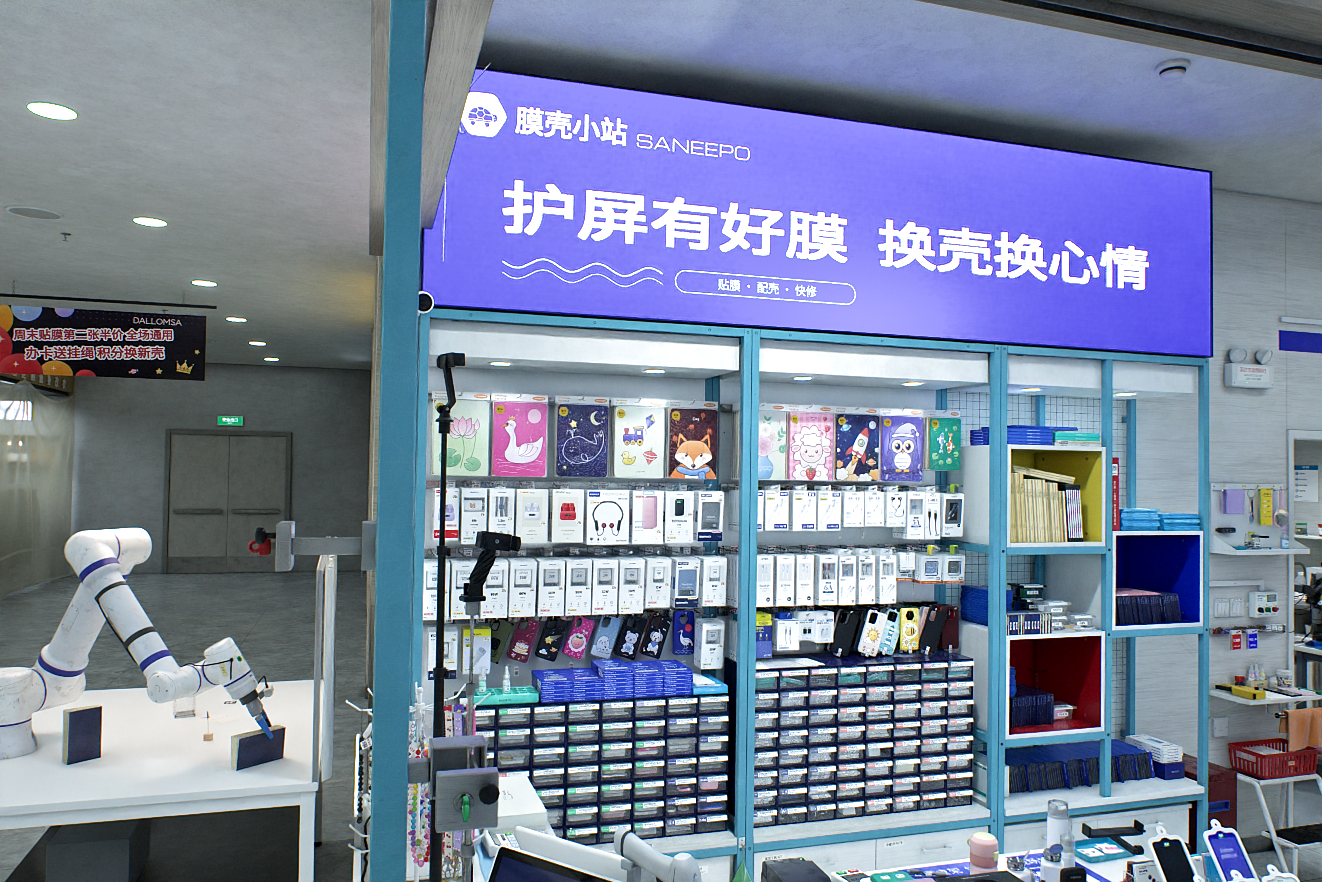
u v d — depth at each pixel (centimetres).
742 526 325.1
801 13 285.4
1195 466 441.7
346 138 485.4
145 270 822.4
